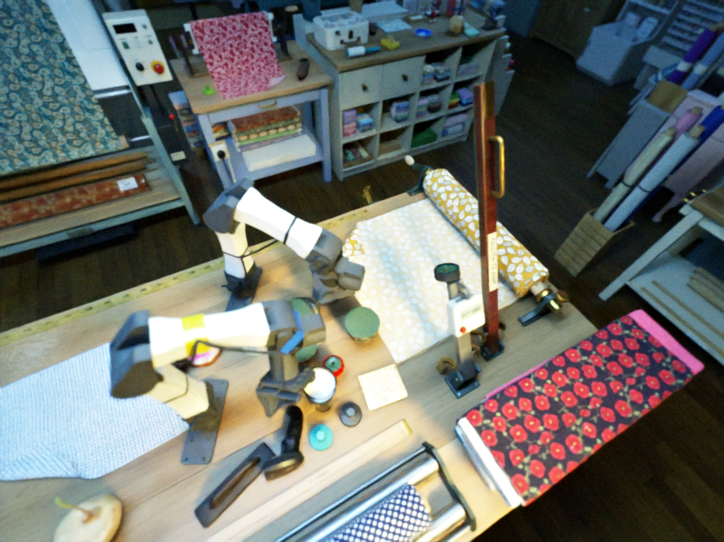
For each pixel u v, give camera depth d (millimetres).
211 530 775
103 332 1035
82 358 987
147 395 643
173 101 2578
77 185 2289
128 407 916
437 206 1339
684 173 2385
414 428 911
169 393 675
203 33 1992
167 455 855
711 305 1972
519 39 4575
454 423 922
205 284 1145
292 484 829
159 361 564
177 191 2294
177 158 2037
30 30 1634
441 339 1062
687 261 2155
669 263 2140
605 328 850
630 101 3722
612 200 1952
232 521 784
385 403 935
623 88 3884
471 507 816
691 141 1570
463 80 2928
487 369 1012
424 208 1393
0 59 1620
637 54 3721
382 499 770
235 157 2579
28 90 1677
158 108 1976
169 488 817
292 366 736
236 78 2100
